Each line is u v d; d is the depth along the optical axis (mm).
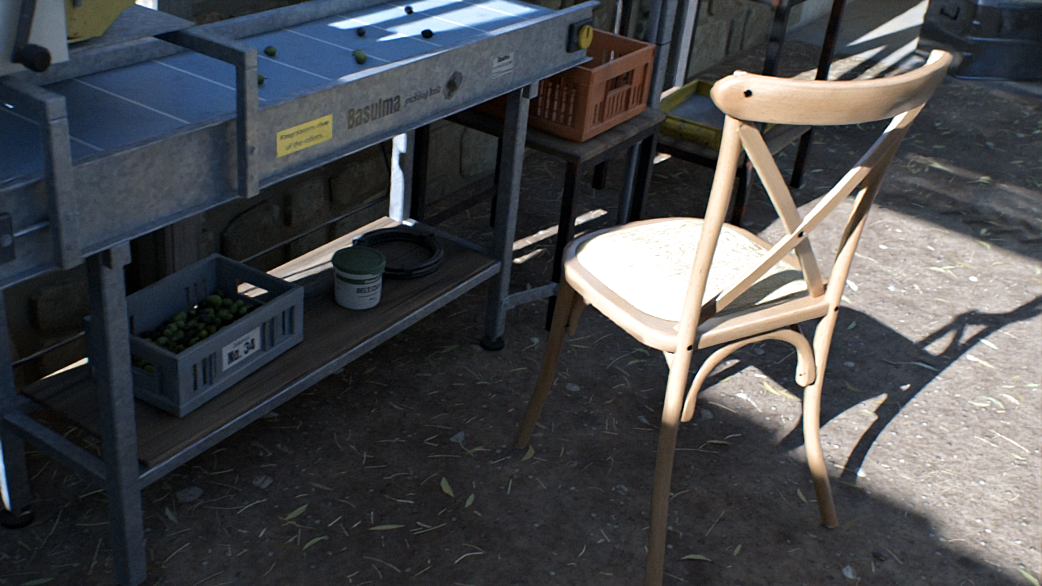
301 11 2037
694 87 3507
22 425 1716
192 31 1515
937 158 3915
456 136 3106
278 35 1961
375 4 2209
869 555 2000
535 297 2491
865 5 5938
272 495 1975
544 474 2107
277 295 1944
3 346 1691
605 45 2609
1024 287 3058
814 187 3550
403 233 2366
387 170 2616
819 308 1871
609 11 3674
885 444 2314
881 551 2014
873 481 2196
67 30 1378
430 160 3031
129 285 2254
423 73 1886
